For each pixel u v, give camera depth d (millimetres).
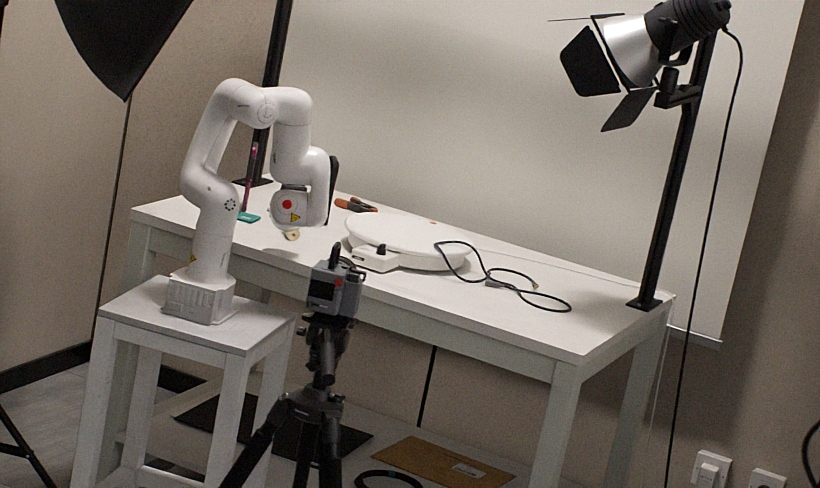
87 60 3634
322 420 3117
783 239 4325
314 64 4685
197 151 3760
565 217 4460
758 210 4340
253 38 4840
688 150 4025
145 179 5053
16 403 4808
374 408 4863
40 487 4334
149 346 3648
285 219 3780
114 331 3662
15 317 4823
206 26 4895
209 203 3676
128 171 5073
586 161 4416
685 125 4005
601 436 4601
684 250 4346
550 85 4424
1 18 3821
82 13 3632
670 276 4371
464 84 4519
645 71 3745
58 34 4633
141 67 3639
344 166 4694
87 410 3712
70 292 5039
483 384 4717
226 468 3661
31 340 4926
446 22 4514
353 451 4351
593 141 4401
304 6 4671
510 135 4489
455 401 4759
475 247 4297
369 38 4608
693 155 4302
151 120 5014
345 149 4685
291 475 4135
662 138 4327
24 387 4929
